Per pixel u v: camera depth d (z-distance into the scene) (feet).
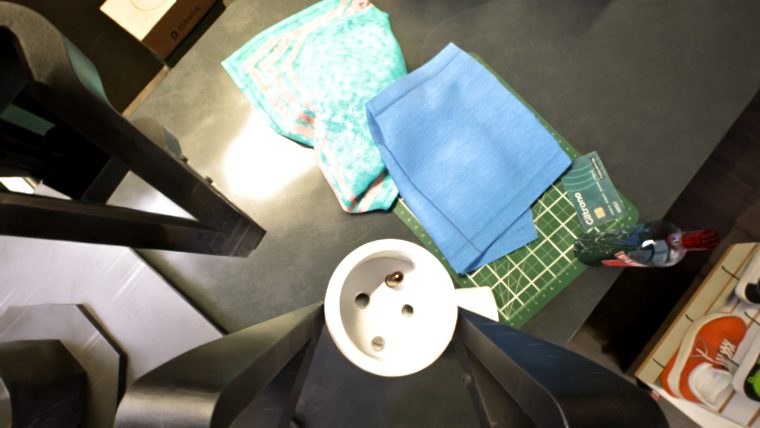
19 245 1.388
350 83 1.287
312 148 1.451
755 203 4.546
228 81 1.520
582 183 1.342
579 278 1.309
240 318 1.376
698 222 4.563
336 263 1.379
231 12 1.565
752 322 3.282
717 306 3.677
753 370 2.653
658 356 3.877
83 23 4.182
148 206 1.466
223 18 1.564
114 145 0.280
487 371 0.368
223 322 1.378
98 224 0.279
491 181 1.344
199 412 0.212
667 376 3.199
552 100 1.409
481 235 1.318
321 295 1.366
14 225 0.250
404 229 1.379
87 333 1.290
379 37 1.348
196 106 1.514
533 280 1.310
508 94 1.386
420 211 1.319
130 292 1.331
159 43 4.247
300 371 0.377
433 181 1.361
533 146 1.358
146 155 0.290
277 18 1.545
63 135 0.475
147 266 1.342
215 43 1.549
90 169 0.469
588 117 1.389
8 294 1.364
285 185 1.438
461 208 1.340
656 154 1.352
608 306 4.499
